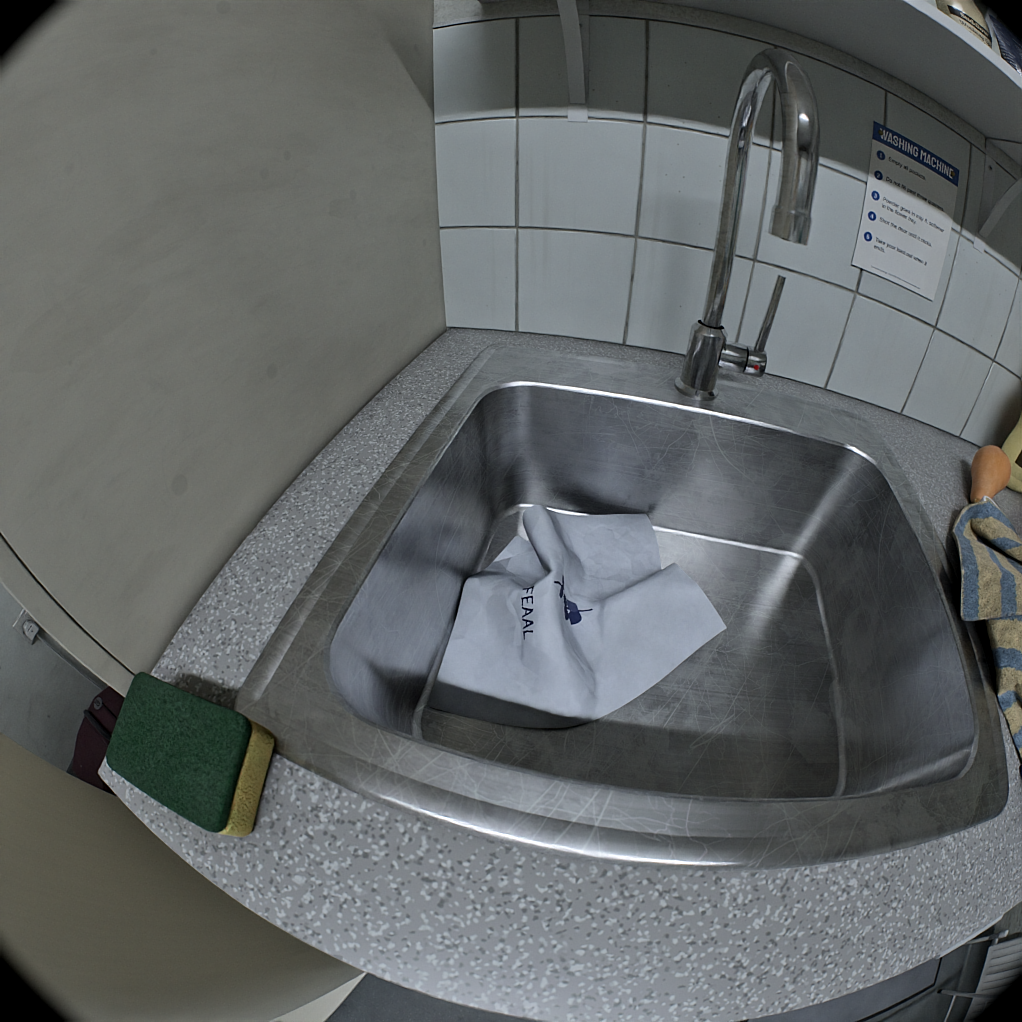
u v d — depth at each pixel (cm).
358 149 28.9
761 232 39.0
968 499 32.7
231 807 13.3
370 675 27.9
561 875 14.2
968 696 16.9
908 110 18.2
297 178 23.9
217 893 29.9
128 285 14.6
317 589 25.4
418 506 33.2
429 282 51.0
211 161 16.0
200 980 11.6
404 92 30.7
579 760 32.9
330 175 27.2
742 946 10.1
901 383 43.8
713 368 41.6
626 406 44.4
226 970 15.8
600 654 40.6
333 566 26.9
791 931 10.0
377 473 34.5
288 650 22.2
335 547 28.0
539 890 13.7
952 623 21.4
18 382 9.4
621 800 16.6
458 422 39.7
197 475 23.7
